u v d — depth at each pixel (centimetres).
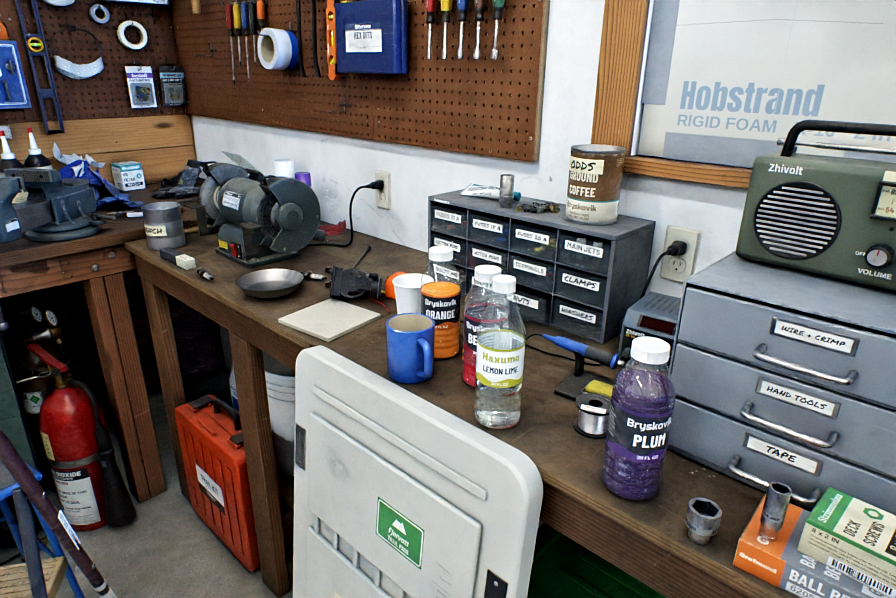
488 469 80.0
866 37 89.4
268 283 139.7
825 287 71.5
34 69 202.1
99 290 175.4
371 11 146.6
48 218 161.5
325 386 104.6
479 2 127.5
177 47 236.7
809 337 65.0
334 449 104.0
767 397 70.0
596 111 119.7
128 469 200.9
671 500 72.7
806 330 65.0
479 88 137.7
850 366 63.1
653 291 123.2
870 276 69.9
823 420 66.4
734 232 108.9
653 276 122.3
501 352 81.1
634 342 68.2
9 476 143.9
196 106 238.4
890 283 68.6
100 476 187.6
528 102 129.5
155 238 165.9
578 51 120.9
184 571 176.2
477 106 139.5
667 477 76.7
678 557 69.4
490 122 138.1
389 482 94.3
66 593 168.5
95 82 220.3
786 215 74.6
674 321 100.5
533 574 113.4
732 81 103.6
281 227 147.2
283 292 131.2
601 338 113.0
